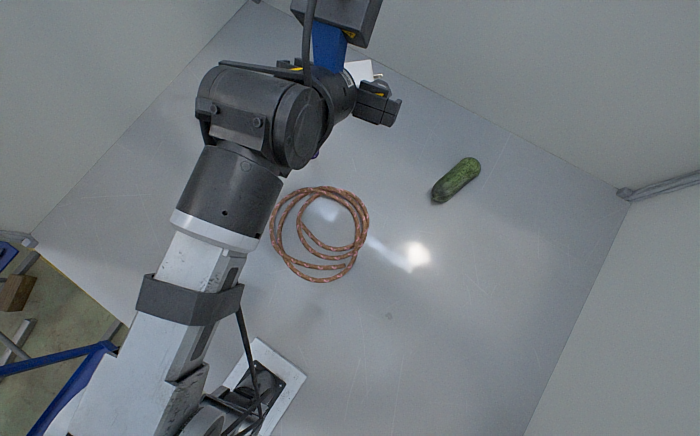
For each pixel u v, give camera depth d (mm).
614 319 486
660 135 479
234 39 746
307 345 561
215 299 159
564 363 525
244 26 756
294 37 743
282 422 530
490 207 618
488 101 623
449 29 535
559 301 568
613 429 390
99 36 541
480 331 558
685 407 336
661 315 421
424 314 569
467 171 585
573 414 453
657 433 345
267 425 518
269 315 577
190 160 665
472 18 494
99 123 628
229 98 159
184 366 157
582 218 607
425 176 640
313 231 616
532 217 610
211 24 725
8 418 1334
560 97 523
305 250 607
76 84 553
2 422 1330
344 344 559
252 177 157
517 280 580
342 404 534
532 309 566
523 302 569
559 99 527
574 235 599
